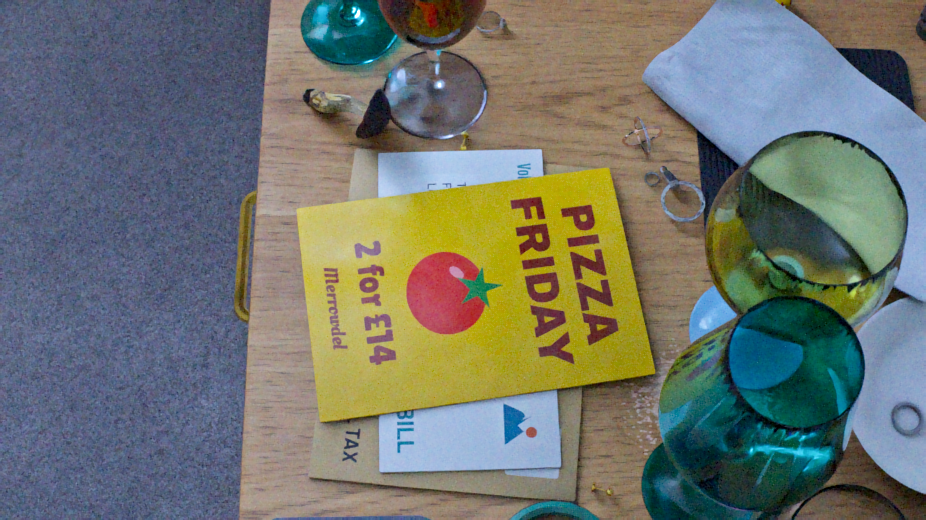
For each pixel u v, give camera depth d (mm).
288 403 768
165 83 1742
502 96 861
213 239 1640
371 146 844
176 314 1595
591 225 813
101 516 1482
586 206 819
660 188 832
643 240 816
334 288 793
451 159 835
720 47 874
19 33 1779
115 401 1545
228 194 1668
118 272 1619
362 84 865
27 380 1555
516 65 872
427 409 762
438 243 807
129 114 1720
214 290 1610
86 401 1544
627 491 746
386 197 821
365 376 769
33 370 1561
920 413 755
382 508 741
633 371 771
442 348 777
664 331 789
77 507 1487
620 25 887
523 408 763
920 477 735
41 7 1799
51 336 1581
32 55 1763
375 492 745
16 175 1679
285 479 748
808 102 854
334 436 757
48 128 1711
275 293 799
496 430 757
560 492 743
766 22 871
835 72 863
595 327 783
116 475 1505
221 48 1767
